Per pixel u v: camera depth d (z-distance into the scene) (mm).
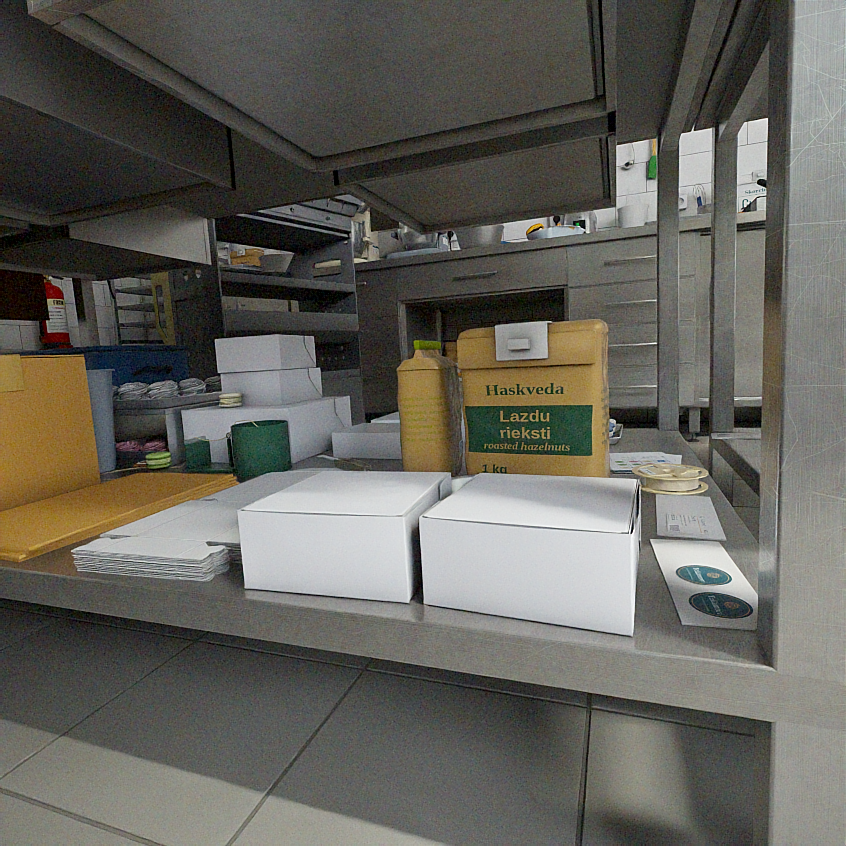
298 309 2776
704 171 2635
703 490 667
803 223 273
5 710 696
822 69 262
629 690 336
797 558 294
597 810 494
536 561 363
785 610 299
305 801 524
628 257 2200
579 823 485
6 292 1568
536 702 650
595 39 545
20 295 1605
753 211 2004
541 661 354
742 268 2105
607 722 609
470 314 3140
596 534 344
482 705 651
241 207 1438
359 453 1020
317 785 543
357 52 536
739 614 363
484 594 385
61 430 813
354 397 2291
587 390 589
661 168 1073
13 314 1586
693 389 2182
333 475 554
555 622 366
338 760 575
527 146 783
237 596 443
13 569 538
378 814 504
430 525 395
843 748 299
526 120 708
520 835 474
